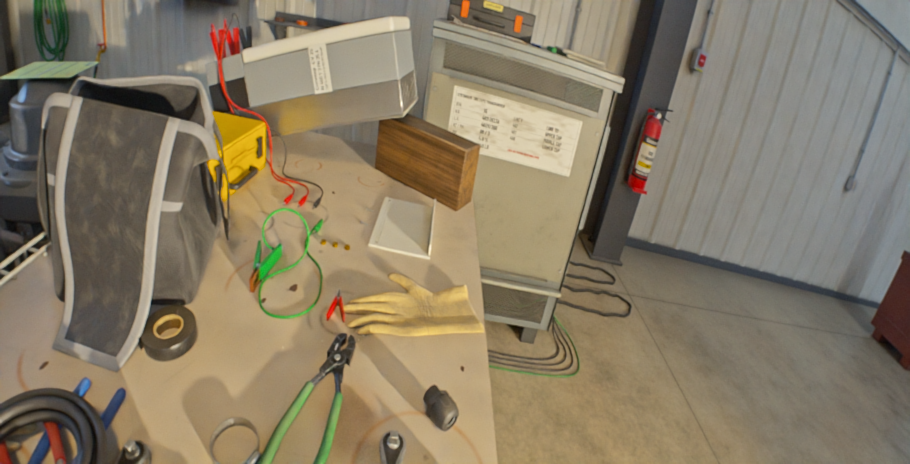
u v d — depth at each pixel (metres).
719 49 2.634
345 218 0.831
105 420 0.326
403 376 0.526
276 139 1.104
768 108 2.810
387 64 0.882
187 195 0.581
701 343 2.268
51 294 0.427
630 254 3.109
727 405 1.832
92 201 0.391
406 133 1.001
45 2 2.128
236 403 0.417
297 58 0.884
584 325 2.158
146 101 0.564
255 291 0.578
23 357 0.338
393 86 0.900
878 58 2.595
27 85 0.838
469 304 0.689
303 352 0.511
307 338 0.533
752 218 3.202
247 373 0.455
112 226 0.403
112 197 0.401
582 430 1.543
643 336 2.196
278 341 0.513
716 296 2.871
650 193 3.077
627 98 2.741
